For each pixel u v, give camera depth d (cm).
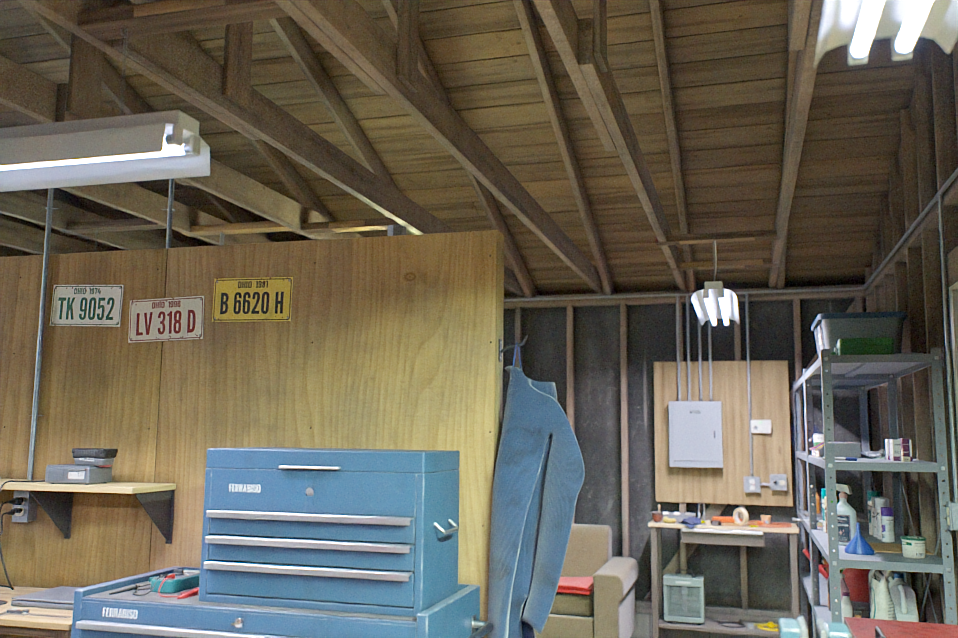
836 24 161.4
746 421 628.7
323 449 257.3
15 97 293.1
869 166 518.0
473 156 351.3
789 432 619.6
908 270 456.7
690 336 657.5
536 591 266.4
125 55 252.8
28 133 235.2
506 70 475.0
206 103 288.3
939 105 386.4
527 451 271.8
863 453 469.7
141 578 279.1
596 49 256.1
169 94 525.5
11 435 328.6
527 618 265.5
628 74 468.0
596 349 676.5
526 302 687.7
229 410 303.7
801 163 521.7
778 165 525.6
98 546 312.1
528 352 691.7
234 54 295.9
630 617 607.5
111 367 319.7
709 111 488.3
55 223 468.9
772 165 526.1
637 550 649.8
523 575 271.4
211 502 251.3
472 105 504.2
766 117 488.2
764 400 626.9
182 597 252.0
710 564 634.2
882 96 464.2
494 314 280.5
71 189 395.5
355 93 505.5
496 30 449.0
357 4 247.6
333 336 295.8
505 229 613.7
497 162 385.9
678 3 420.9
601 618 559.1
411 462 235.6
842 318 435.8
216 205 607.4
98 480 300.2
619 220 597.8
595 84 268.8
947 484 363.6
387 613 232.4
